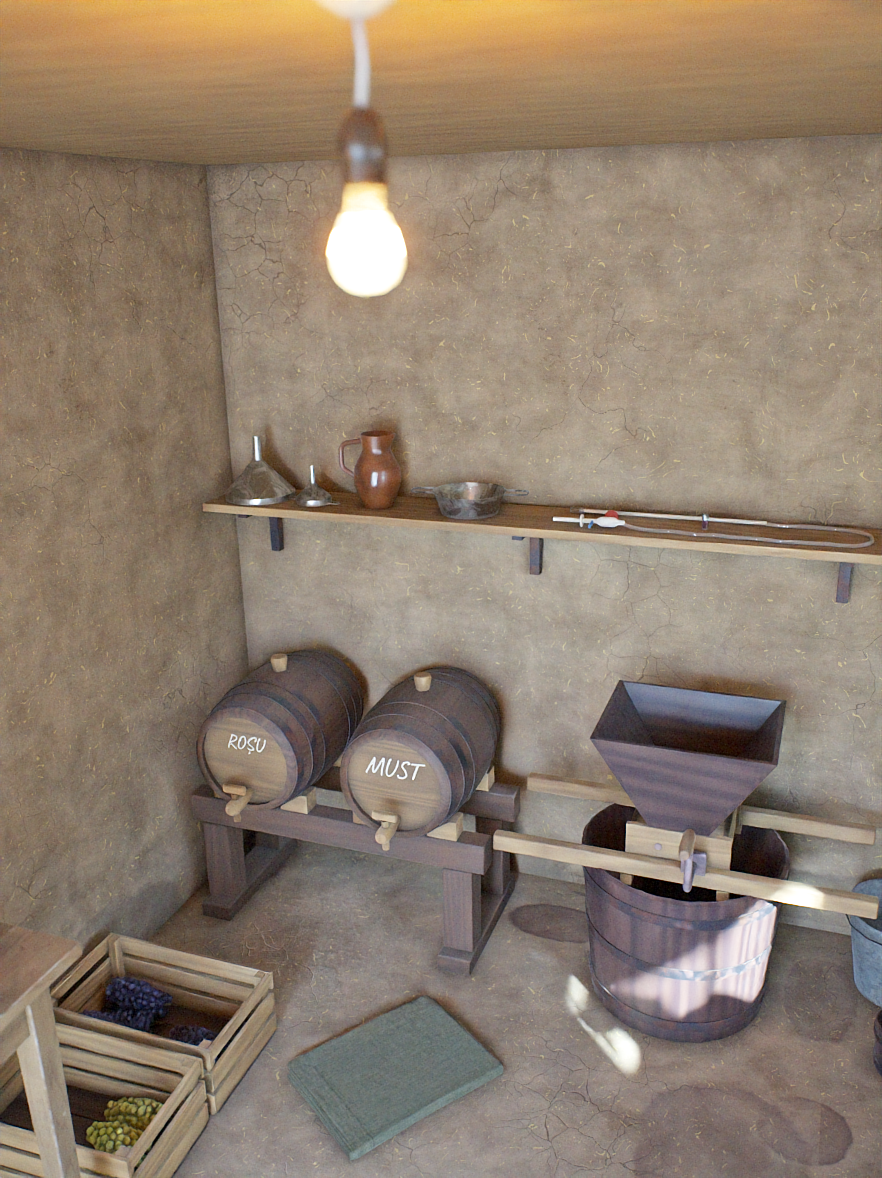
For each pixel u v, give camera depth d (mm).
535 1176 2349
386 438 2970
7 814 2553
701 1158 2385
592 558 3039
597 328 2834
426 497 3160
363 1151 2404
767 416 2752
